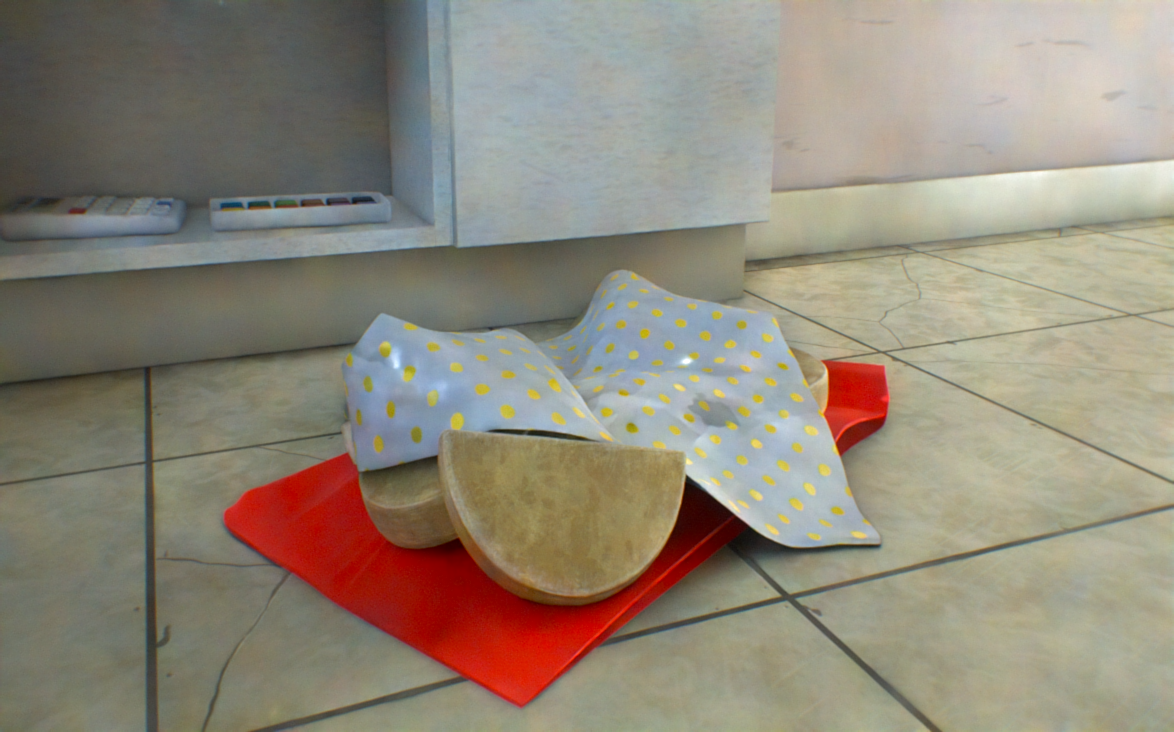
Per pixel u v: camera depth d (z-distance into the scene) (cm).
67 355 90.5
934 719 47.0
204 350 94.8
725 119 105.3
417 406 58.1
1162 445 77.0
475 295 104.0
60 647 52.3
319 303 98.0
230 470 72.4
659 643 52.3
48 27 98.0
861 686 49.2
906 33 138.5
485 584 56.7
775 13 105.1
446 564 58.6
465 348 60.5
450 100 94.6
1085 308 112.7
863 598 56.6
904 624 54.2
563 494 53.9
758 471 66.0
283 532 62.6
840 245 139.8
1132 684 49.6
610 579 53.1
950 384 89.5
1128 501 68.1
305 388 88.3
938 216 145.4
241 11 104.1
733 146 106.3
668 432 65.9
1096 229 153.9
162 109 103.1
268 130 107.4
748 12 103.8
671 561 57.6
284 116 107.7
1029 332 104.2
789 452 68.0
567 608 54.0
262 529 63.4
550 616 53.5
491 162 96.5
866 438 78.0
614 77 99.6
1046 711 47.6
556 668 49.6
